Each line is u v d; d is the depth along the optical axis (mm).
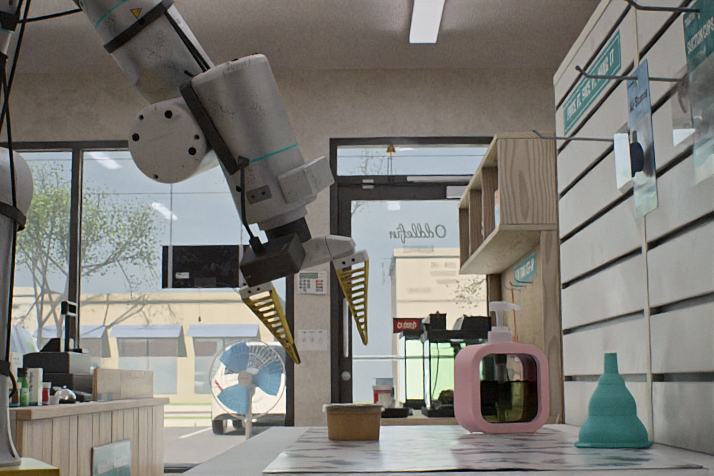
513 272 4584
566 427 1769
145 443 5155
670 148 1235
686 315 1180
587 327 1769
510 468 941
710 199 1094
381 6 5486
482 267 4718
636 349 1398
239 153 1353
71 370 4531
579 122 1749
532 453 1149
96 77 6585
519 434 1534
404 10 5549
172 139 1372
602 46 1637
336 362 6394
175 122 1368
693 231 1152
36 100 6568
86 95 6572
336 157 6538
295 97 6570
